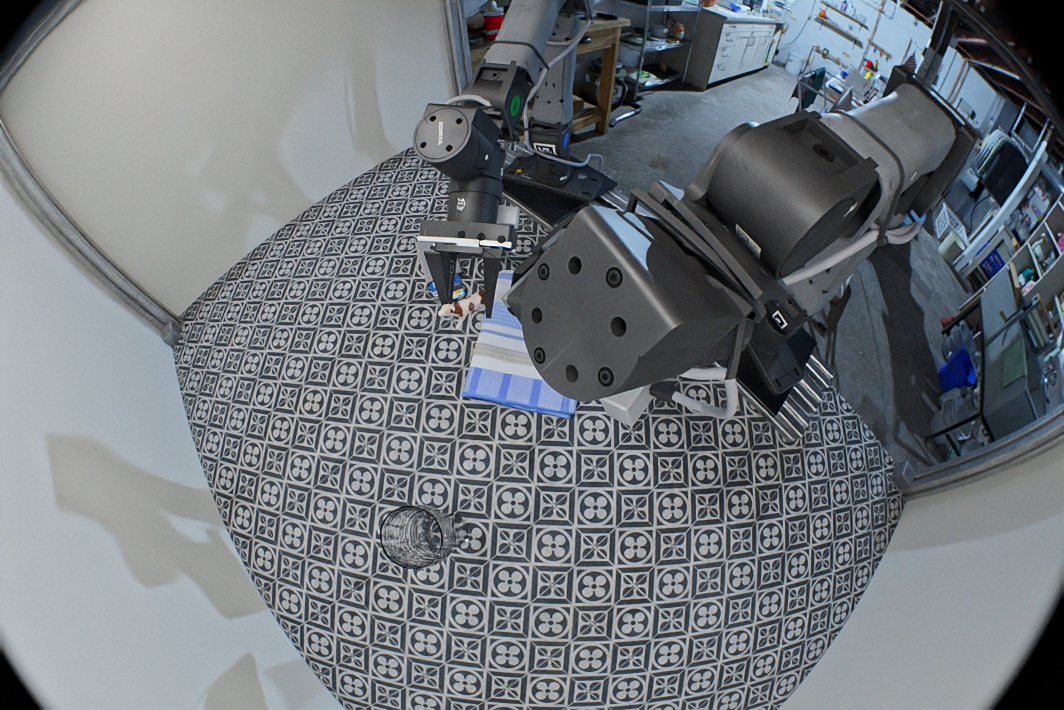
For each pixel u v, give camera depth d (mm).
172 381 547
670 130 2362
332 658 365
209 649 226
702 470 477
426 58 663
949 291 1684
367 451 509
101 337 359
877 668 183
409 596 416
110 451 280
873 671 185
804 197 107
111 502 235
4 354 113
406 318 607
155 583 226
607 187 669
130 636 134
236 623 306
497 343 565
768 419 495
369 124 710
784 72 3457
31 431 138
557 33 401
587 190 651
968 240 1719
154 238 490
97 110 222
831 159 113
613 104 2388
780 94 2965
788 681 300
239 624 309
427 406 538
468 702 342
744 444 488
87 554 149
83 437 235
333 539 450
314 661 359
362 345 588
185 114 386
